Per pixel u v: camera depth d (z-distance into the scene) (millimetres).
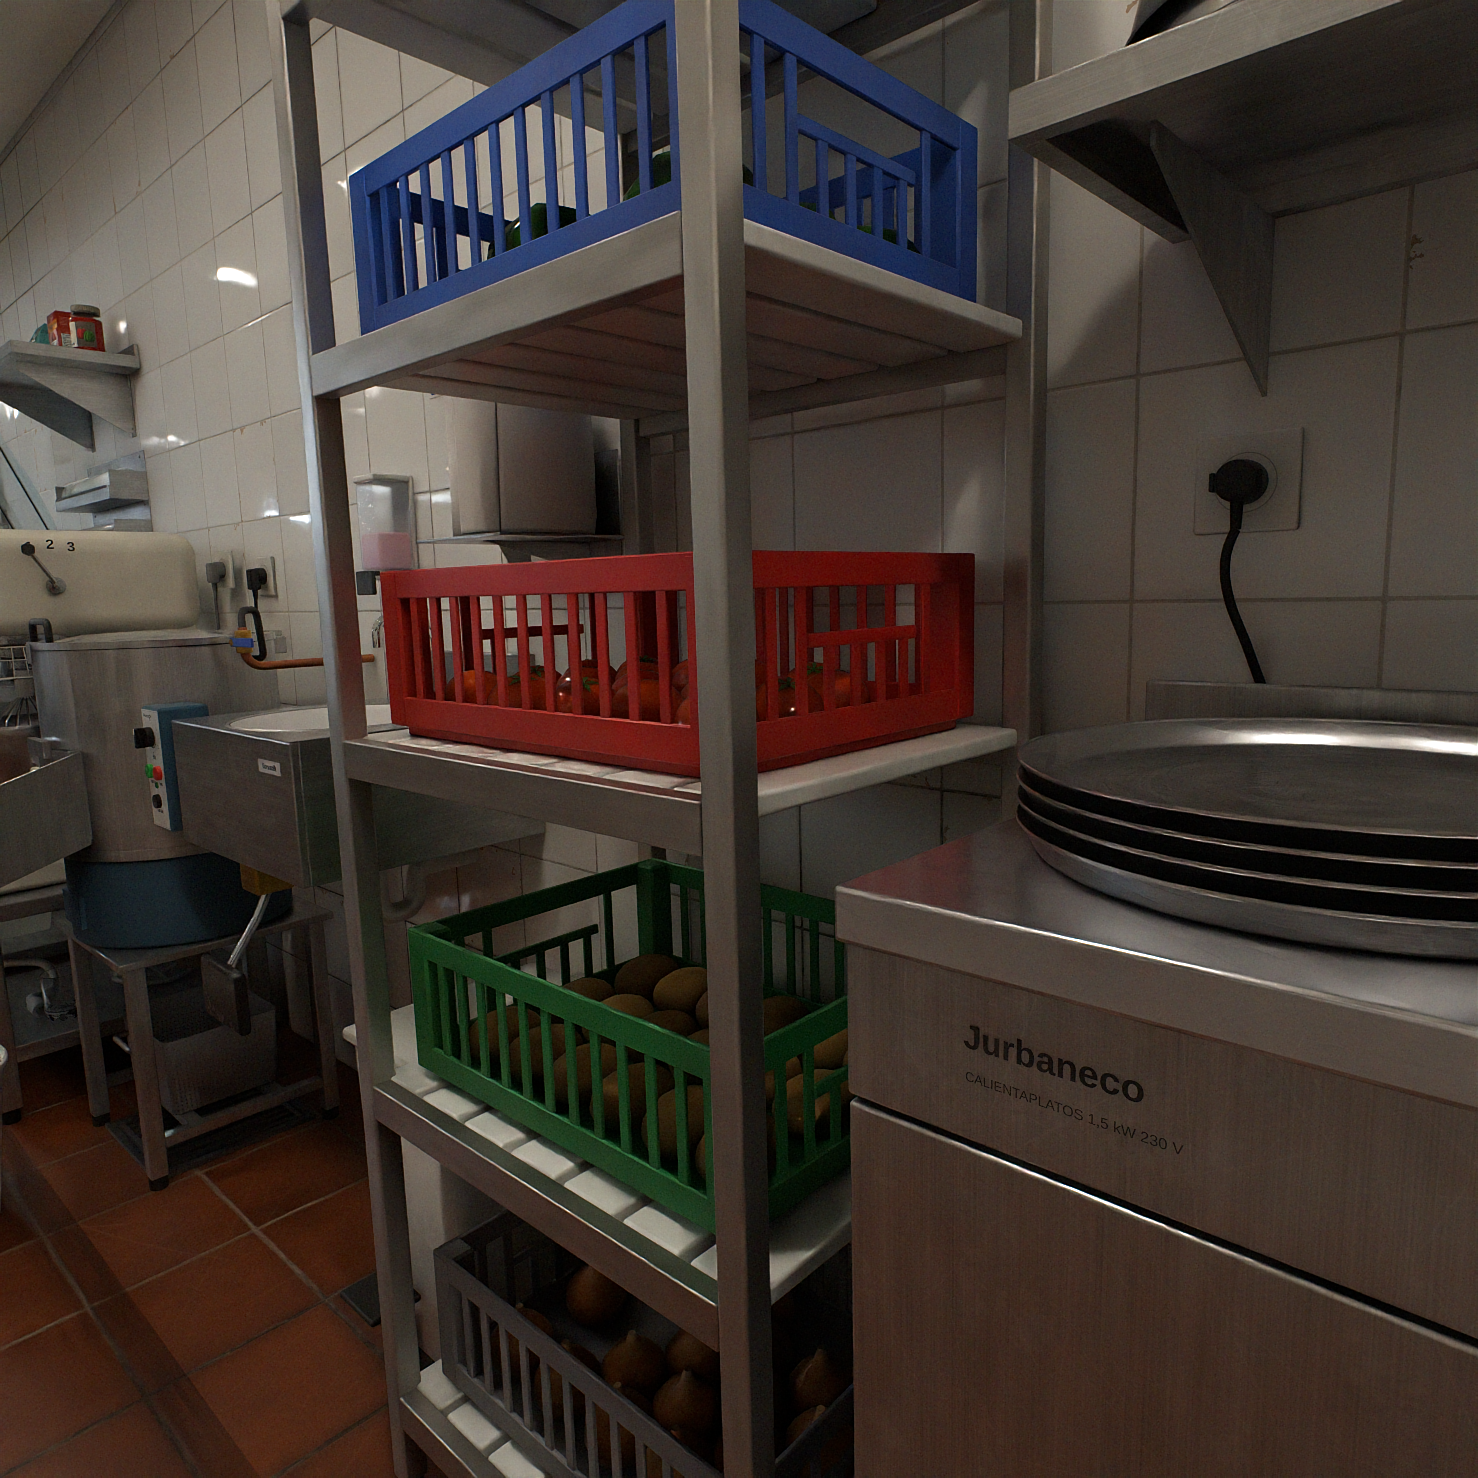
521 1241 1337
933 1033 565
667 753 768
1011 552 958
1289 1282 450
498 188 823
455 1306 1132
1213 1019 447
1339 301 804
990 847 659
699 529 654
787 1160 827
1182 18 607
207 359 2310
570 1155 945
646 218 713
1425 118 708
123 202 2539
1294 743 771
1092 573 968
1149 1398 504
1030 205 903
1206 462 878
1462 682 781
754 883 690
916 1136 583
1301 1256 445
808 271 709
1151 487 921
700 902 1288
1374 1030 404
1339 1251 434
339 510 1017
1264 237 809
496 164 821
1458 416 761
